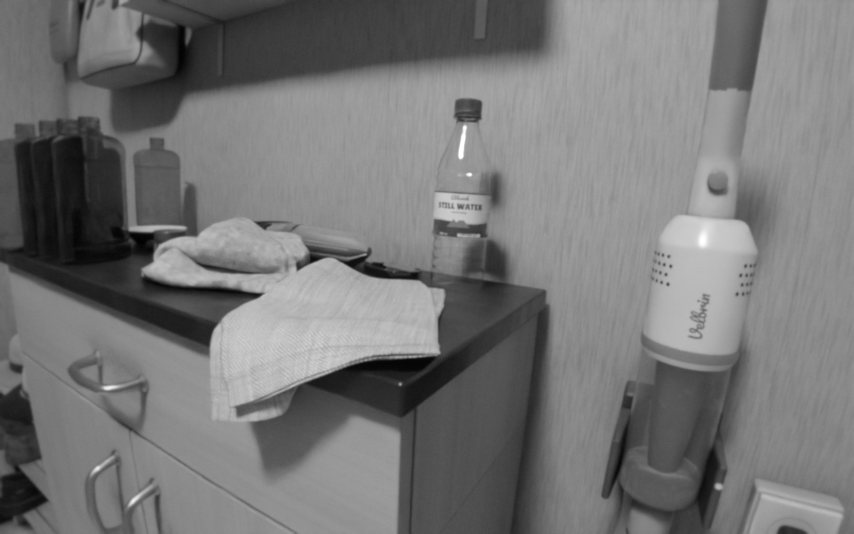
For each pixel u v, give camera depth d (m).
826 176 0.400
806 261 0.420
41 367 0.604
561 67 0.506
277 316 0.331
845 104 0.383
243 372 0.288
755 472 0.469
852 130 0.383
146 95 0.917
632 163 0.487
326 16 0.654
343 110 0.664
